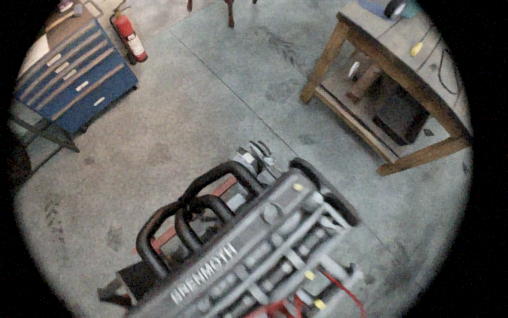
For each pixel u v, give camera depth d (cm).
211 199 47.0
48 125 159.3
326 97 149.9
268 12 204.6
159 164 154.4
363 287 128.3
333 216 40.5
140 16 203.6
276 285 38.9
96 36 108.2
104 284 127.7
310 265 37.6
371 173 153.1
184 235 44.0
